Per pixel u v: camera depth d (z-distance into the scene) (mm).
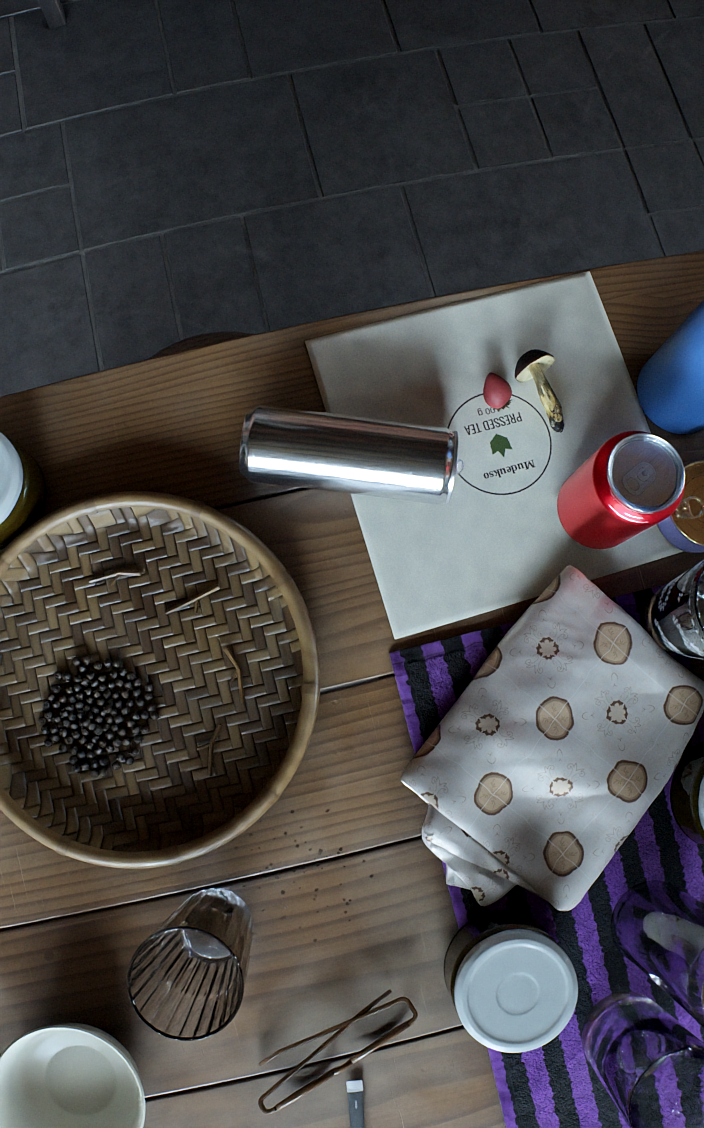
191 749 638
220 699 644
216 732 636
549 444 685
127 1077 592
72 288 1487
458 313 699
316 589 662
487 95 1576
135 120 1541
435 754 621
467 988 554
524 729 620
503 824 617
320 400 684
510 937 561
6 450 600
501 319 699
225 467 673
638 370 698
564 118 1576
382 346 692
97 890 623
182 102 1550
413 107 1565
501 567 670
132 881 626
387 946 626
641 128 1580
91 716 632
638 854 637
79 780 631
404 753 647
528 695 626
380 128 1556
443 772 613
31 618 647
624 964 624
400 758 647
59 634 646
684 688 631
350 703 651
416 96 1569
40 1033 581
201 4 1586
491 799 615
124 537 658
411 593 664
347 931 627
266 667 648
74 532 652
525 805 621
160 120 1543
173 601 653
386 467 621
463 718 627
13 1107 573
